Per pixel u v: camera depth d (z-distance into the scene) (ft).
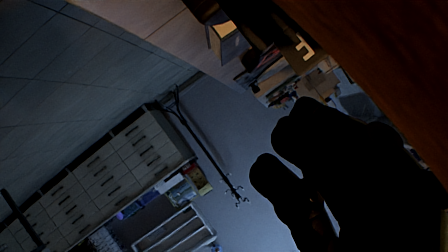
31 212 20.303
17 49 7.119
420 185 0.401
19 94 8.986
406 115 0.169
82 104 12.823
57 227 20.238
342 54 0.175
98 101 13.670
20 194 18.271
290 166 19.841
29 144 12.821
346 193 0.547
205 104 19.872
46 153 15.195
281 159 19.842
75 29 7.920
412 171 0.410
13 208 15.362
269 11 0.793
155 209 21.333
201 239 21.255
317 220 0.592
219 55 1.910
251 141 19.895
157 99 19.533
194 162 19.905
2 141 10.908
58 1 6.531
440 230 0.376
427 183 0.402
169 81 17.673
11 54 7.147
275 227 20.559
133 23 1.156
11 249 20.912
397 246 0.380
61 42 8.051
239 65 3.089
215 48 1.865
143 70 13.726
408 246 0.369
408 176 0.409
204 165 20.492
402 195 0.414
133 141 18.791
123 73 12.650
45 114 11.372
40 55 7.962
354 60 0.169
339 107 15.833
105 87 12.782
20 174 15.284
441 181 0.202
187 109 20.056
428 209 0.384
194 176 20.316
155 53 12.812
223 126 19.958
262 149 19.890
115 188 19.372
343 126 0.432
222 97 19.675
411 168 0.411
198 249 21.406
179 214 21.171
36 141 13.048
